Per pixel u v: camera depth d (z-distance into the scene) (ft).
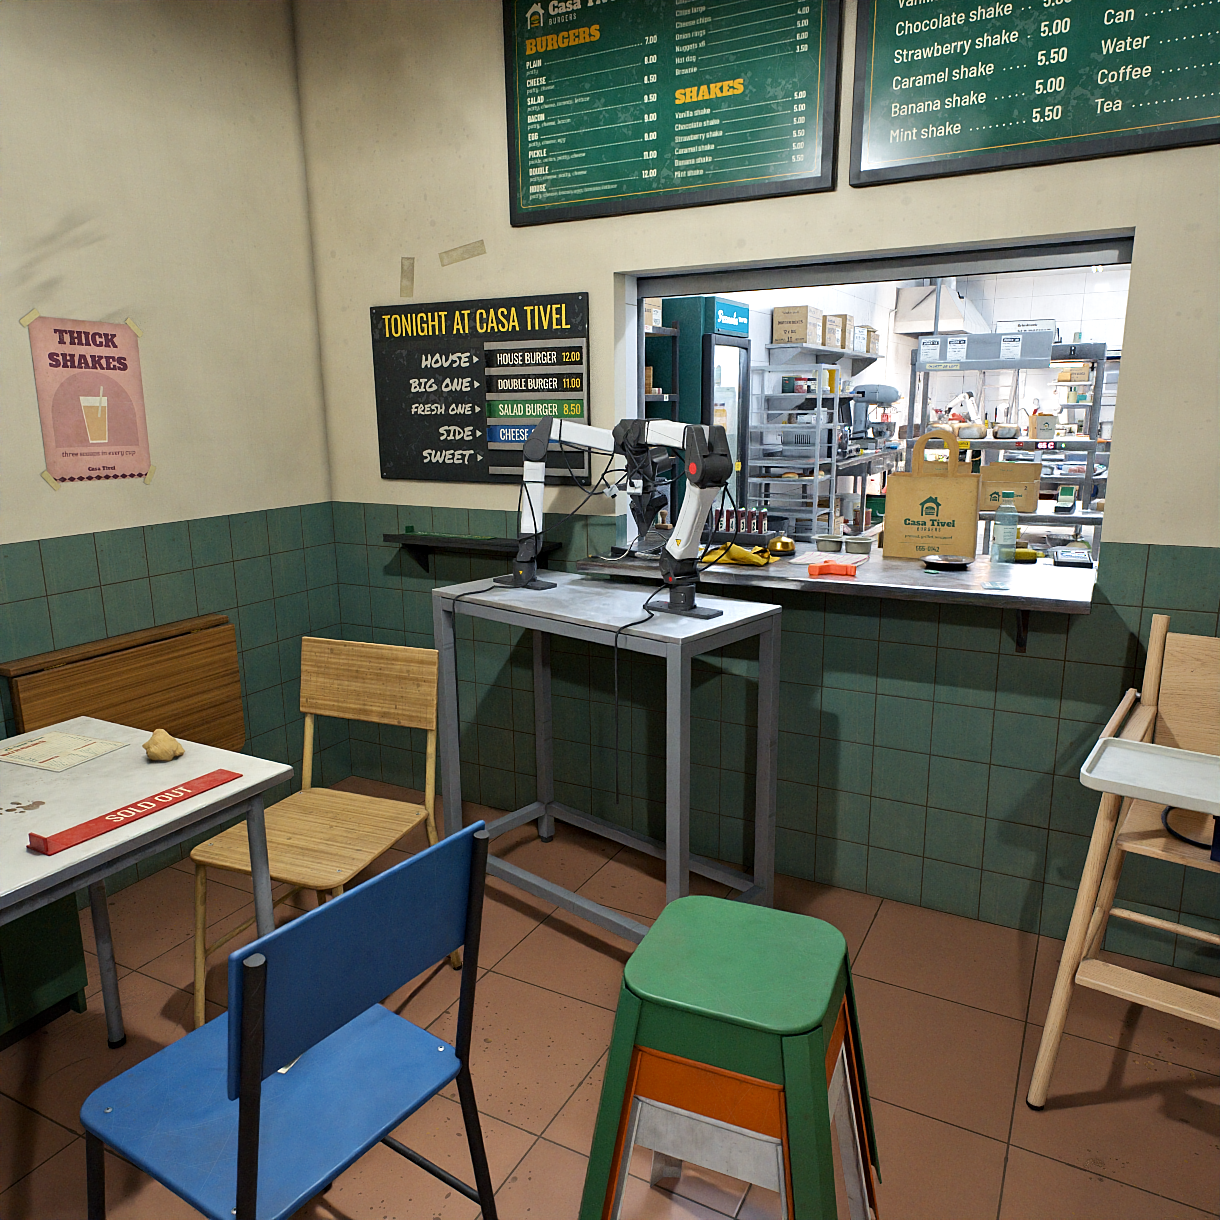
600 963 7.807
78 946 7.138
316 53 9.903
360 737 11.604
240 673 10.112
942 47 7.117
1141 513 7.186
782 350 23.994
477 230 9.415
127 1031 7.063
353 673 7.431
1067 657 7.628
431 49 9.258
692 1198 5.530
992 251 7.834
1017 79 6.933
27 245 7.801
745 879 8.230
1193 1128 6.045
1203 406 6.873
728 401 17.540
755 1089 4.054
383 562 10.866
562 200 8.810
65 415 8.188
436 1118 6.159
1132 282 6.927
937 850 8.450
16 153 7.670
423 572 10.615
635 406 9.477
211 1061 4.543
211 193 9.272
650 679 9.498
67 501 8.279
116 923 8.522
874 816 8.665
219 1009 7.294
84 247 8.216
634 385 9.414
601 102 8.446
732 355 17.331
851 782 8.705
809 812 8.964
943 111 7.194
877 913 8.523
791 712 8.847
